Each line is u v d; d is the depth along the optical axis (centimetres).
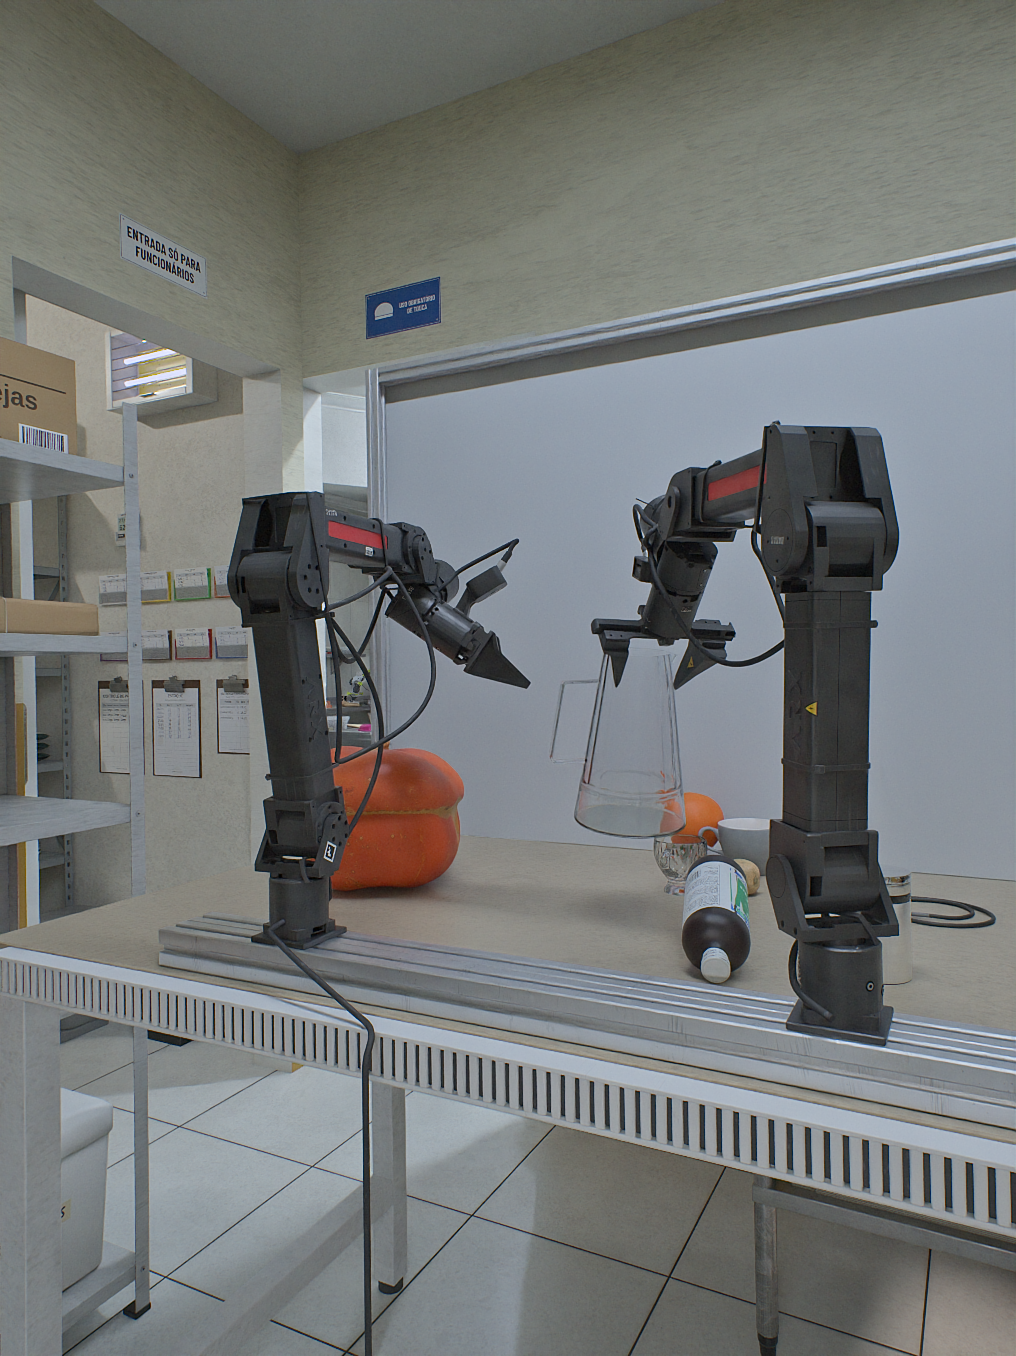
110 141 223.3
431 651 107.0
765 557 73.0
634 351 159.2
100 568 328.7
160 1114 253.8
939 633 138.0
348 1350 165.2
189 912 122.3
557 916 117.5
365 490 630.3
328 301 279.2
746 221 220.4
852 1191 63.3
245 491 282.9
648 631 106.0
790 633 72.5
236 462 297.7
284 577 89.4
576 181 240.7
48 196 208.5
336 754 98.2
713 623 108.5
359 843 125.4
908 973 91.7
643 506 158.9
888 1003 86.1
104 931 113.9
